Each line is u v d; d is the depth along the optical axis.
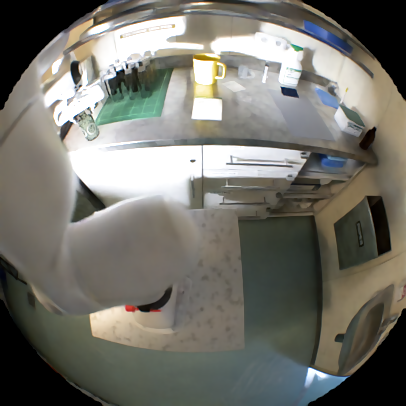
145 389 0.827
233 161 0.758
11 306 0.796
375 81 0.391
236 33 0.649
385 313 0.341
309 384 0.751
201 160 0.751
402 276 0.341
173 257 0.174
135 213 0.177
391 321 0.223
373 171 0.676
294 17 0.428
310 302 1.174
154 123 0.644
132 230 0.166
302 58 0.724
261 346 1.050
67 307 0.138
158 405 0.719
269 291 1.233
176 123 0.641
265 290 1.237
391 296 0.373
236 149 0.690
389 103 0.361
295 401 0.613
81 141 0.624
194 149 0.691
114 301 0.166
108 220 0.173
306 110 0.706
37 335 0.805
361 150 0.635
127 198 1.027
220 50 0.767
